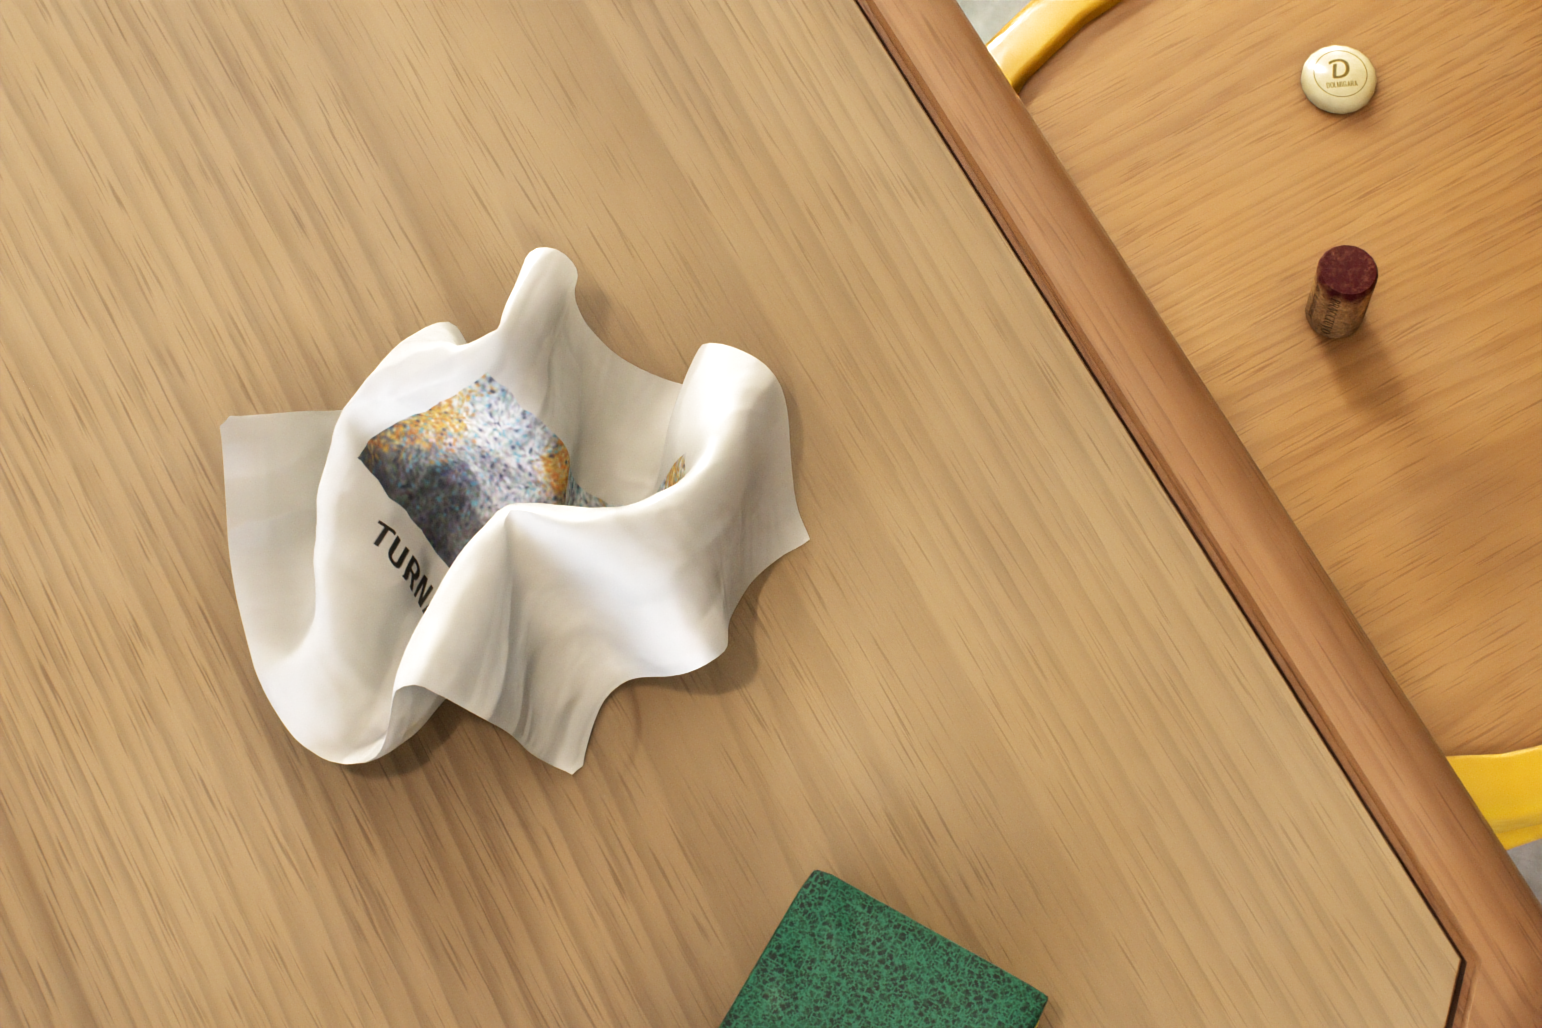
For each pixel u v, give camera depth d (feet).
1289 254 4.354
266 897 2.993
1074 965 2.973
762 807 3.030
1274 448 4.245
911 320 3.226
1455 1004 2.975
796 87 3.328
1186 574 3.123
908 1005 2.848
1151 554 3.131
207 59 3.336
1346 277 4.199
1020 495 3.154
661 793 3.034
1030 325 3.225
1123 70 4.474
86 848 3.010
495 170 3.288
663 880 3.002
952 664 3.086
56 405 3.184
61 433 3.172
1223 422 3.203
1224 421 3.208
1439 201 4.387
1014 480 3.160
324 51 3.341
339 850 3.011
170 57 3.337
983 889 3.000
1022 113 3.335
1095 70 4.475
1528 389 4.279
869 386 3.198
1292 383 4.280
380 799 3.030
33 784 3.033
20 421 3.177
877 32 3.369
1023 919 2.990
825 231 3.264
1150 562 3.128
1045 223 3.269
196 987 2.960
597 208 3.272
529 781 3.038
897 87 3.329
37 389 3.190
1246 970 2.972
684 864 3.008
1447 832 3.026
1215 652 3.092
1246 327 4.312
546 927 2.984
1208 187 4.394
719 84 3.329
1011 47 4.475
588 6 3.363
